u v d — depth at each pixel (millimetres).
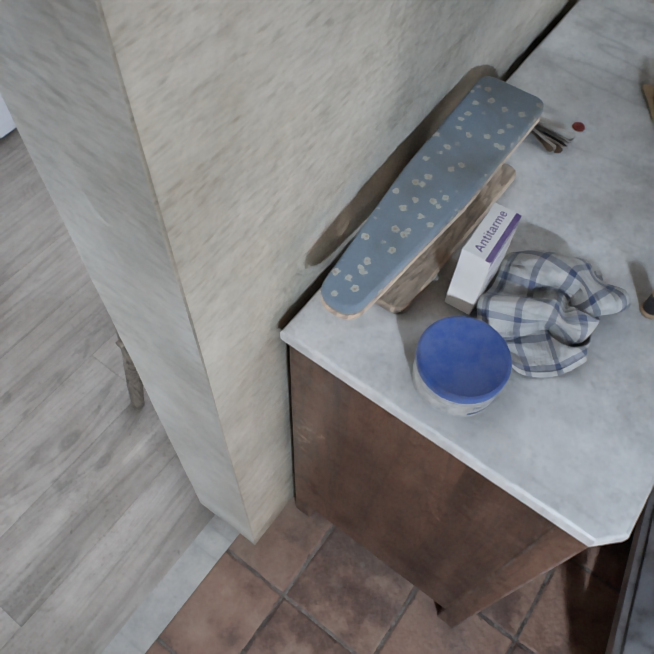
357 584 1571
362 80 729
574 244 966
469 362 798
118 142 496
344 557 1602
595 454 800
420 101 916
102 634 1501
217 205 613
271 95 590
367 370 850
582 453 800
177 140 513
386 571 1587
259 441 1152
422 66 854
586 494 774
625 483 782
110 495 1664
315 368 935
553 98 1128
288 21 551
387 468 1043
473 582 1187
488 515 923
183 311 684
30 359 1855
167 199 543
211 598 1546
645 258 956
